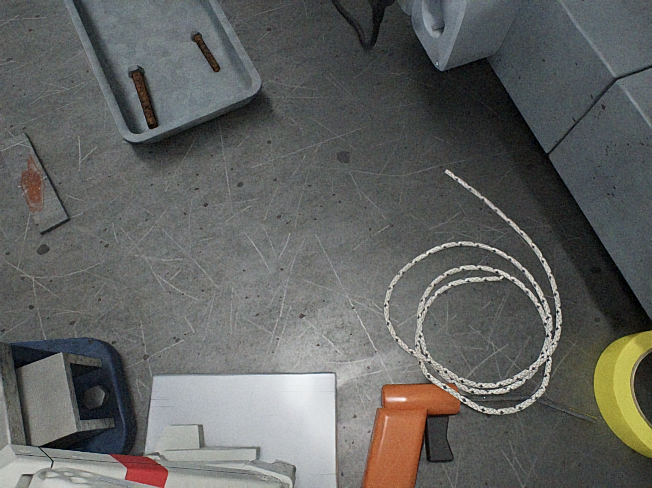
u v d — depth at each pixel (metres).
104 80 0.479
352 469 0.383
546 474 0.383
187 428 0.366
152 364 0.411
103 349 0.394
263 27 0.542
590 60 0.315
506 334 0.422
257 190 0.470
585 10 0.319
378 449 0.360
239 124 0.497
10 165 0.473
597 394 0.399
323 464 0.371
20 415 0.306
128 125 0.467
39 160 0.476
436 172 0.478
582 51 0.318
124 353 0.414
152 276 0.439
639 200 0.316
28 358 0.337
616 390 0.376
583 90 0.330
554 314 0.428
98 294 0.432
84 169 0.477
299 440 0.377
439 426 0.373
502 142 0.491
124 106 0.492
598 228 0.364
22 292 0.433
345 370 0.410
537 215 0.462
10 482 0.169
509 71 0.402
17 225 0.456
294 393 0.390
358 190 0.470
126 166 0.479
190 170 0.477
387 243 0.451
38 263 0.442
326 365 0.411
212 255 0.446
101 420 0.347
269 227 0.456
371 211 0.463
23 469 0.172
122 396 0.385
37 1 0.553
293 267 0.442
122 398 0.384
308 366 0.411
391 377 0.408
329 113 0.502
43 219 0.453
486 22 0.364
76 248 0.448
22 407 0.314
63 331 0.421
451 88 0.514
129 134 0.457
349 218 0.460
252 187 0.471
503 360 0.414
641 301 0.348
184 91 0.509
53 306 0.428
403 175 0.477
